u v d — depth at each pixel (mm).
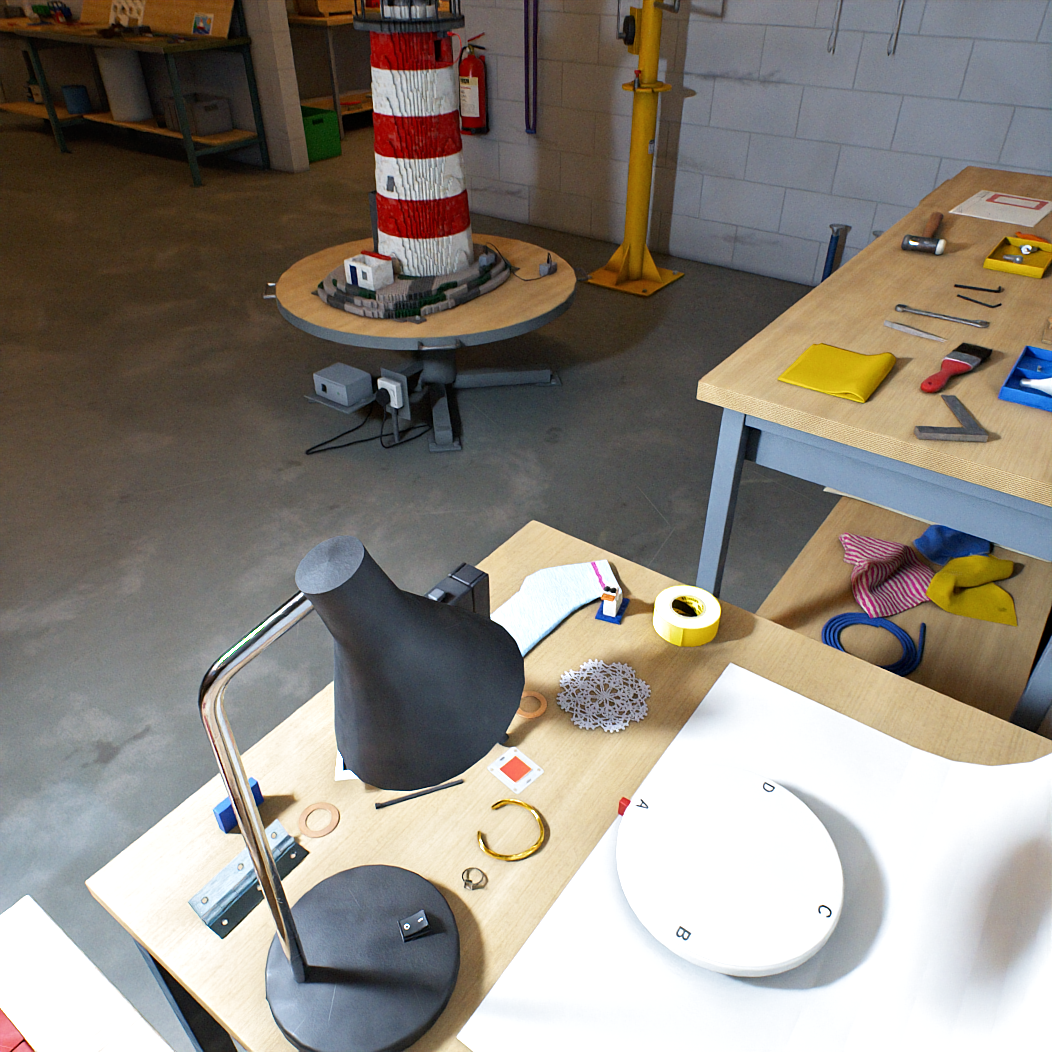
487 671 506
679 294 4127
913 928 700
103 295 4104
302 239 4831
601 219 4757
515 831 792
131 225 5048
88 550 2441
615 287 4165
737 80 3956
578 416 3107
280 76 5718
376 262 2786
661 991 672
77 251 4649
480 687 498
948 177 3634
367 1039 627
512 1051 636
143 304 4008
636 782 838
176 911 728
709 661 975
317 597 442
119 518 2572
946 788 821
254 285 4220
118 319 3857
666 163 4365
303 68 7243
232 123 6223
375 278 2730
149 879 752
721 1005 663
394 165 2679
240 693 1990
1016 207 2241
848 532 2188
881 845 777
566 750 870
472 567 847
